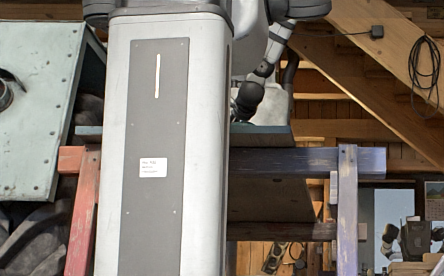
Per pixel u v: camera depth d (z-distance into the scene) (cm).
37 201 183.9
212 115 113.0
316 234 275.3
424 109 470.2
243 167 176.1
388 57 388.0
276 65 511.5
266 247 694.4
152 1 118.1
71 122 196.6
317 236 275.2
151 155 112.0
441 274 433.6
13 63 191.3
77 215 167.7
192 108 112.7
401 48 388.8
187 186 110.7
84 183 170.7
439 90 385.1
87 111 209.9
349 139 703.5
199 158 111.3
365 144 711.1
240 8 128.4
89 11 139.3
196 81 113.3
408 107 470.4
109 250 110.5
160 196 110.7
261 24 132.9
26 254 181.3
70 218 191.6
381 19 391.4
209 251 109.8
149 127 112.8
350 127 699.2
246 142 173.9
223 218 115.2
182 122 112.2
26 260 181.3
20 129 181.9
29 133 181.3
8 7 491.9
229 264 639.2
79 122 198.2
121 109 114.1
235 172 176.3
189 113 112.6
